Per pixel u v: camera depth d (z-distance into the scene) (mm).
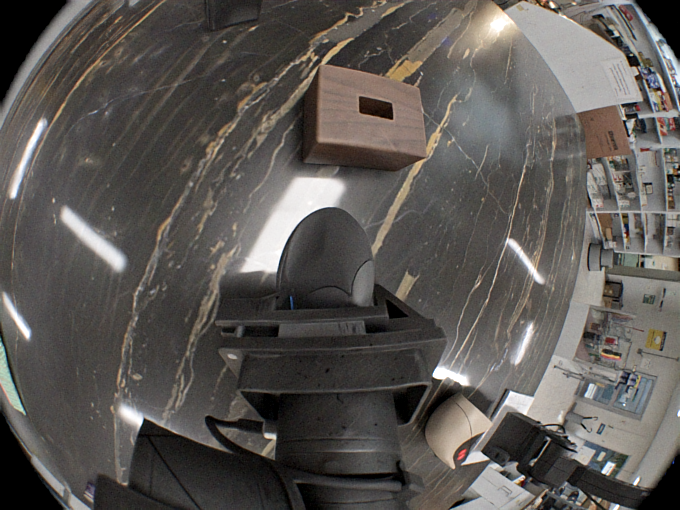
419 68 238
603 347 1552
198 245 172
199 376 174
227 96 168
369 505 53
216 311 179
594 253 2147
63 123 89
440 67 250
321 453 70
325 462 67
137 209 149
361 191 219
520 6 452
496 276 296
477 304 284
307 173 201
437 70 248
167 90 145
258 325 116
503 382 333
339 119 156
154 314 158
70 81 74
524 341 345
